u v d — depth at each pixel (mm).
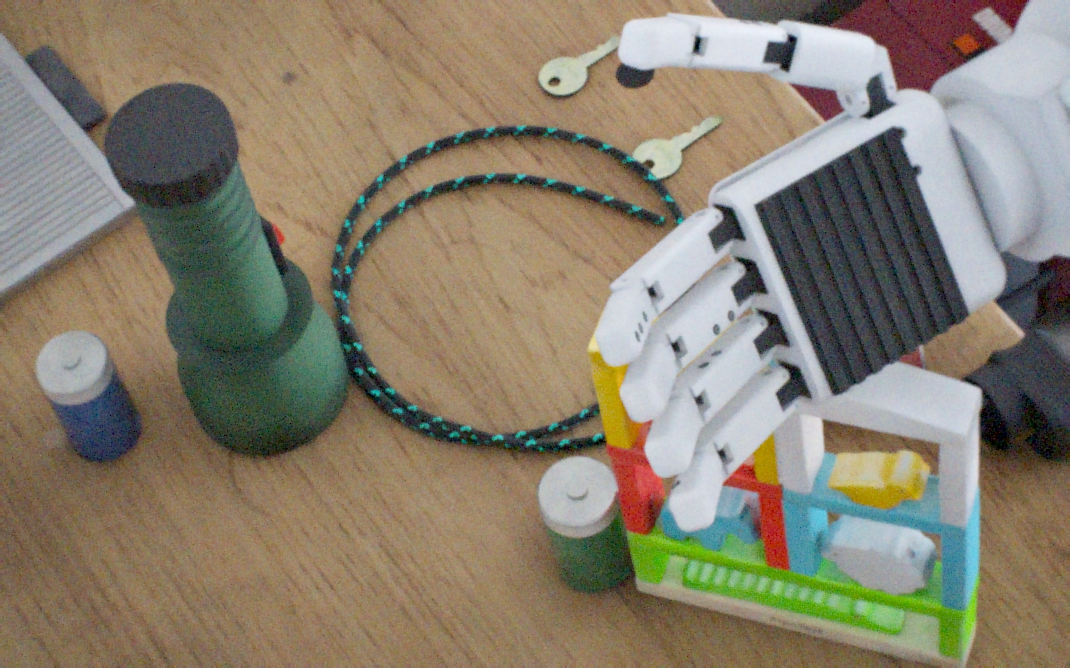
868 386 938
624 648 1107
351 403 1194
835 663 1090
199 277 1093
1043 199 893
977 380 1114
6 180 1283
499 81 1285
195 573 1156
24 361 1232
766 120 1249
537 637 1116
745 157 1239
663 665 1101
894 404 935
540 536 1143
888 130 877
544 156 1256
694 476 838
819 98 2080
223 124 1046
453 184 1248
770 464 993
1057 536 1108
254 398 1153
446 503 1158
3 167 1289
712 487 841
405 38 1308
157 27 1336
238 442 1177
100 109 1301
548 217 1236
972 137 888
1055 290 2150
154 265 1253
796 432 968
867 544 1028
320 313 1178
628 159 1239
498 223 1238
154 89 1061
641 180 1240
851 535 1033
